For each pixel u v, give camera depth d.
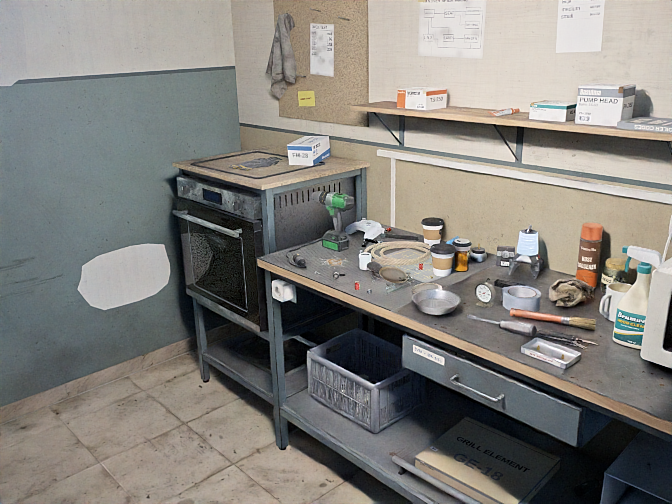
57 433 2.890
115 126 3.019
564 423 1.597
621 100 1.791
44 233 2.908
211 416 2.986
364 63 2.669
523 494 2.039
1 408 2.957
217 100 3.359
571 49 2.015
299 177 2.542
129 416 3.004
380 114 2.693
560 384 1.563
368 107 2.446
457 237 2.354
